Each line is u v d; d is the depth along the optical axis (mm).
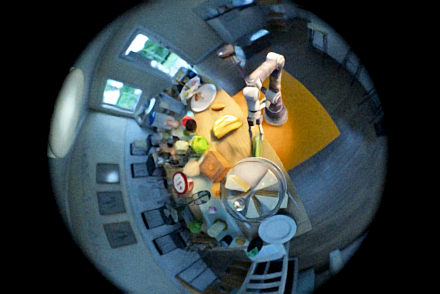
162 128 979
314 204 742
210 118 704
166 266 952
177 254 1333
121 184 1442
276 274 314
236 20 849
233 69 1494
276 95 365
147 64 1467
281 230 361
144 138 2600
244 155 552
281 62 204
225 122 538
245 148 552
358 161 402
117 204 1138
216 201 624
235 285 604
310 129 473
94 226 467
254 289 511
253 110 296
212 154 567
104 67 706
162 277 679
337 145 637
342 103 530
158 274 694
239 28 1069
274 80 296
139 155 2197
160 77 1995
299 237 735
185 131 753
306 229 300
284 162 566
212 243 551
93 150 1100
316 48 528
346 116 518
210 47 1782
